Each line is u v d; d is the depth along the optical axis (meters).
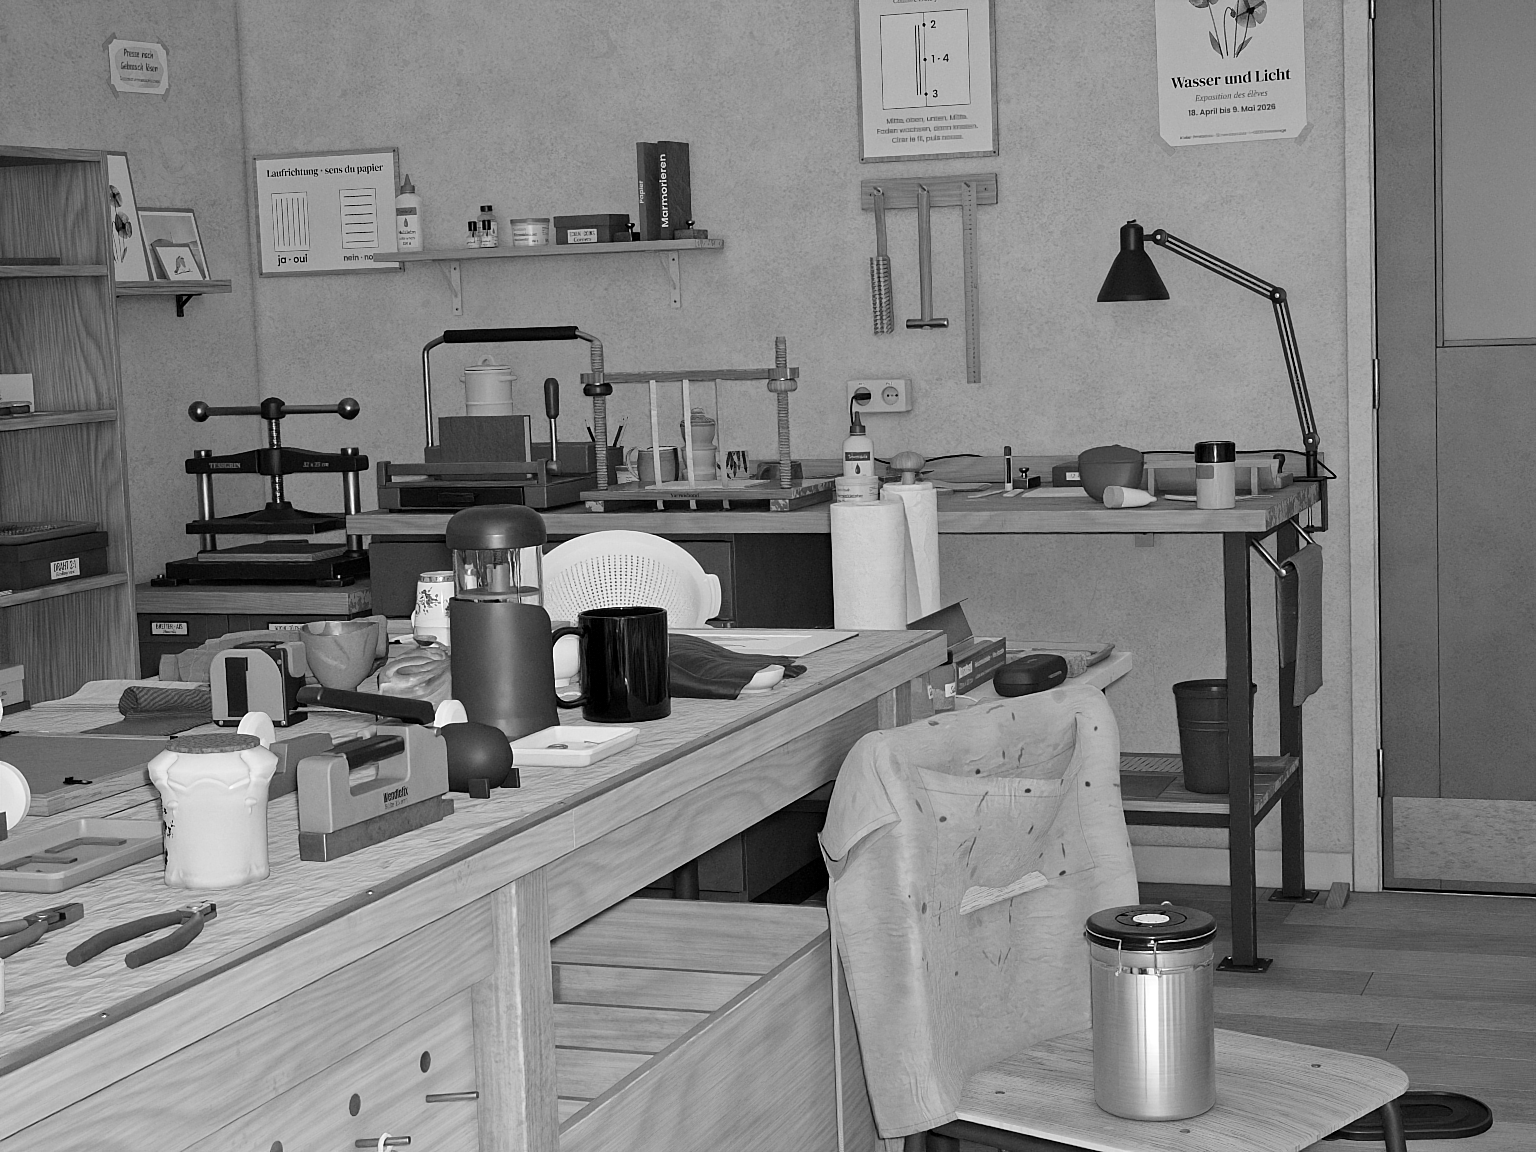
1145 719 5.594
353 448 5.632
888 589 3.686
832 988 2.803
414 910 1.771
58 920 1.656
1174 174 5.439
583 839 2.027
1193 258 5.365
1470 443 5.300
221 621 5.540
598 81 5.856
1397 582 5.382
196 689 2.474
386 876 1.777
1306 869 5.498
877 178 5.660
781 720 2.441
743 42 5.729
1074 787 2.930
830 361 5.745
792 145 5.717
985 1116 2.640
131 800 2.090
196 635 5.565
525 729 2.293
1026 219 5.557
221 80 6.088
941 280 5.637
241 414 5.724
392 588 5.402
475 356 6.040
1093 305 5.529
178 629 5.576
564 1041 2.722
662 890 5.291
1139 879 5.625
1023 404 5.606
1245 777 4.853
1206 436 5.479
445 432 5.452
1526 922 5.165
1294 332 5.392
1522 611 5.303
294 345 6.199
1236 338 5.434
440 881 1.806
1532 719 5.321
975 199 5.540
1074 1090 2.709
